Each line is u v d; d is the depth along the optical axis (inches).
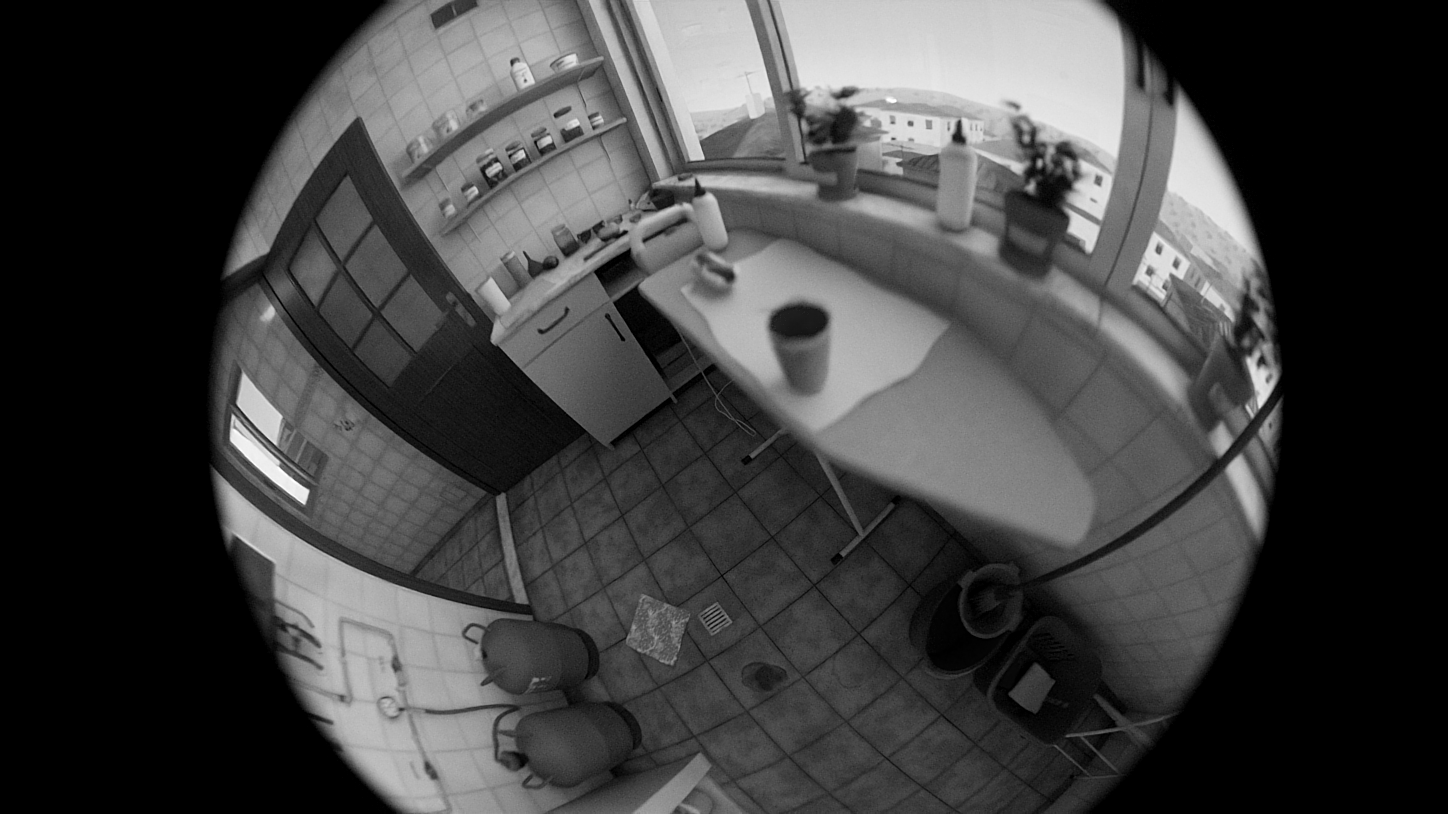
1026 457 10.47
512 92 21.46
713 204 24.14
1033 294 11.36
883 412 14.08
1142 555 7.65
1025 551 23.50
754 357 18.17
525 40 15.11
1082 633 14.97
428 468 46.59
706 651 34.57
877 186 20.07
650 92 31.00
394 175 16.06
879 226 19.58
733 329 20.18
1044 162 7.56
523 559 48.71
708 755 23.57
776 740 24.18
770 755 22.63
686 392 64.51
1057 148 5.97
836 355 16.81
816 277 21.72
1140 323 7.05
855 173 18.89
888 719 22.62
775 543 42.60
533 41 16.12
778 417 15.65
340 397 23.62
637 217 41.70
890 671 27.19
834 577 37.54
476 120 17.93
